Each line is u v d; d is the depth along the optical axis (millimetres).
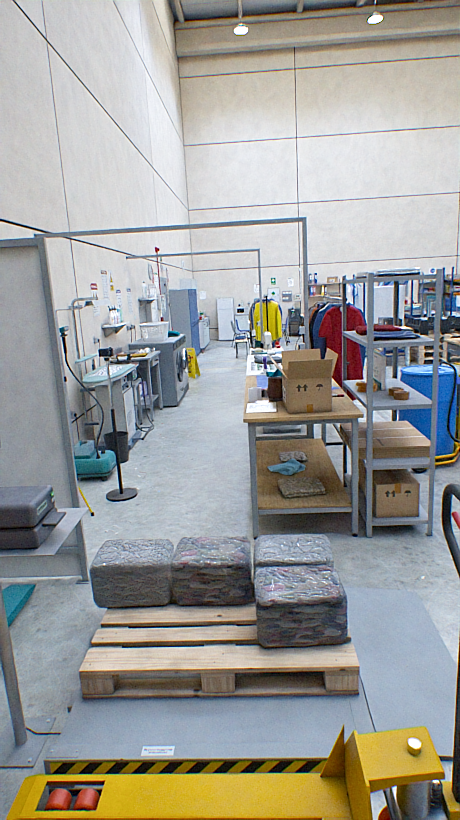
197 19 16401
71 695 2375
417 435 3905
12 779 1975
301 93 16758
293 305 18307
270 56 16554
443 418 4822
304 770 1898
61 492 3204
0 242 2845
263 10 16091
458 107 16658
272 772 1907
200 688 2282
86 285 6498
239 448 5893
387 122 16845
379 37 16054
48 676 2503
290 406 3564
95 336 6773
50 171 5475
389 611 2809
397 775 1412
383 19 15919
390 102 16709
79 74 6589
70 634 2806
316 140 17057
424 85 16556
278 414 3574
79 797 1806
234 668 2220
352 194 17389
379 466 3550
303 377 3510
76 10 6582
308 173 17298
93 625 2871
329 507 3680
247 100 16872
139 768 1928
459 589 3009
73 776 1877
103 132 7584
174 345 8000
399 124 16844
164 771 1927
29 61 5060
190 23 16043
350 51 16426
